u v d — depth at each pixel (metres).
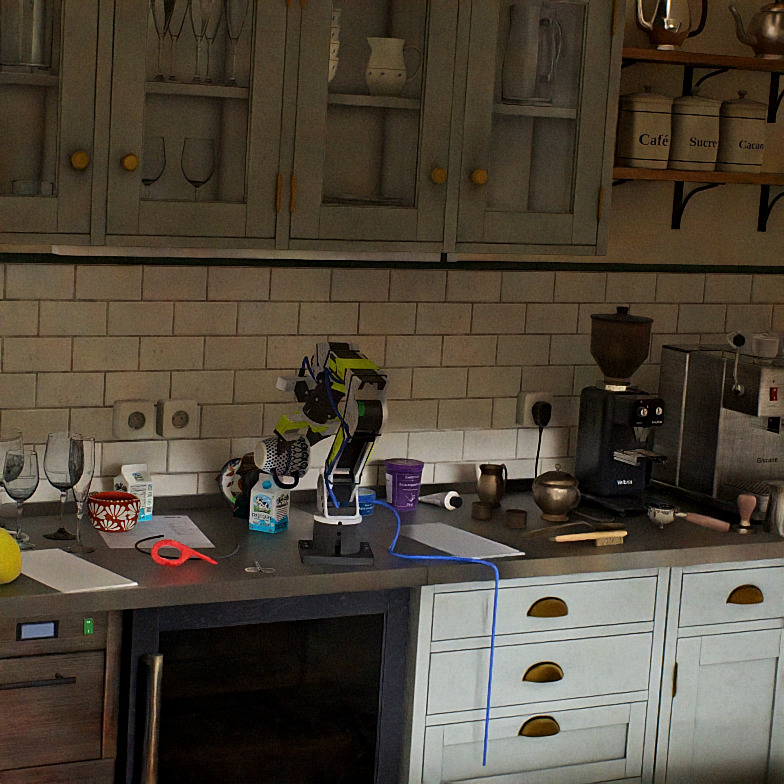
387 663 3.948
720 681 4.361
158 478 4.274
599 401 4.567
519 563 4.004
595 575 4.136
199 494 4.310
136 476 4.141
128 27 3.749
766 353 4.511
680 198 4.845
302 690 4.277
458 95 4.127
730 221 4.941
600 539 4.182
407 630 3.959
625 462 4.520
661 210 4.831
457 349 4.598
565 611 4.084
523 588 4.049
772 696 4.444
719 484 4.607
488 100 4.165
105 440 4.201
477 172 4.145
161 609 3.683
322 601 3.852
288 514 4.152
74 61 3.708
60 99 3.710
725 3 4.828
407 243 4.122
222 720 4.114
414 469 4.383
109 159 3.772
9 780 3.600
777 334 4.668
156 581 3.646
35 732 3.608
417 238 4.132
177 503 4.285
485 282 4.607
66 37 3.693
